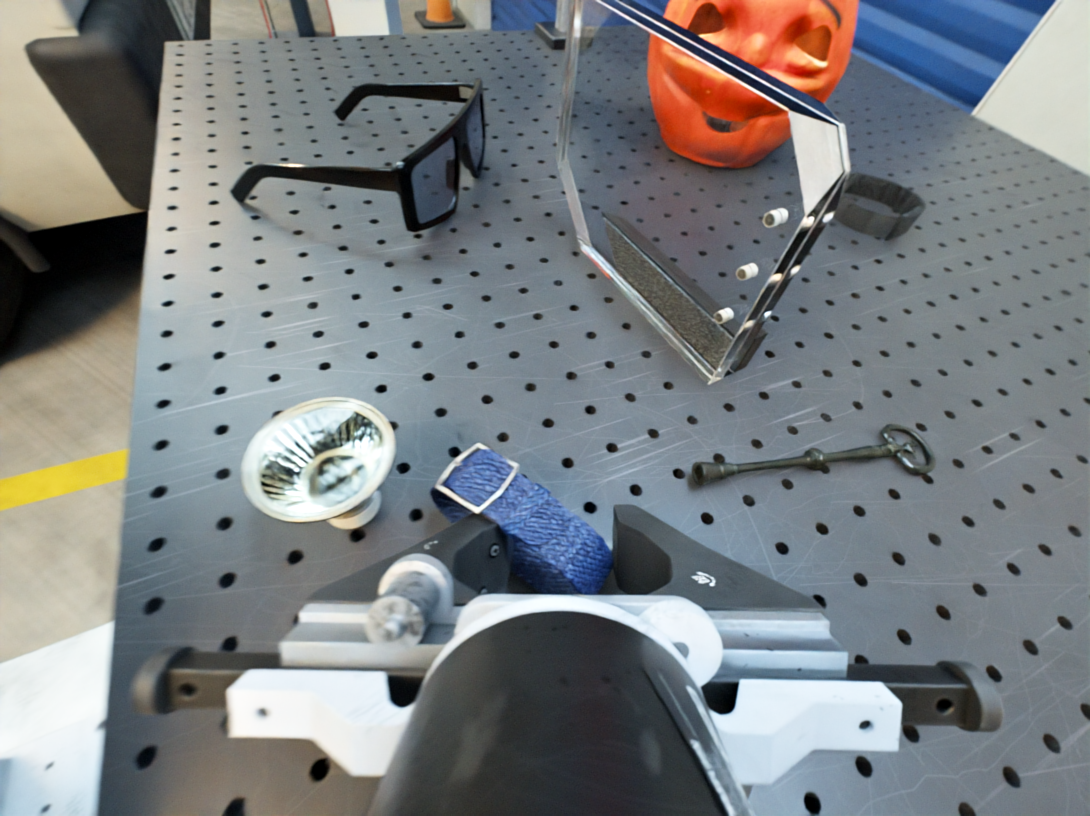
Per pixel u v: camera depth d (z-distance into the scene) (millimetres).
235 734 94
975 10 826
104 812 143
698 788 53
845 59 361
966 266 366
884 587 207
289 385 242
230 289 279
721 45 350
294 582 187
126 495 201
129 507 198
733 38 344
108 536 940
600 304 301
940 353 303
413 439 230
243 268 290
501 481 172
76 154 907
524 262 319
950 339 312
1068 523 236
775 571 207
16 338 1203
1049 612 208
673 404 258
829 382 279
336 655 100
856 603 202
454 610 109
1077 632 204
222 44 485
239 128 389
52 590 875
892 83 604
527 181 384
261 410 232
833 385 277
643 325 293
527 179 383
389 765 65
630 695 62
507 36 576
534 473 225
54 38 784
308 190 346
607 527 212
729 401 263
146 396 230
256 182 311
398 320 276
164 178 338
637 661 71
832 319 313
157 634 172
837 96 559
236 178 346
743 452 243
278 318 269
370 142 395
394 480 216
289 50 493
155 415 225
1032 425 273
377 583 120
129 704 159
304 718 93
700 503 224
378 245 316
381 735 84
